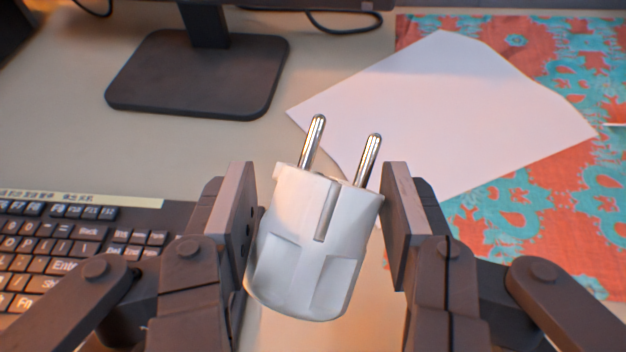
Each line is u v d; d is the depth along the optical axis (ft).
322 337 1.070
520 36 1.850
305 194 0.338
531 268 0.256
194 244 0.276
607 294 1.094
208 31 1.786
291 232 0.341
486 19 1.954
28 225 1.278
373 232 1.260
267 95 1.636
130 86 1.727
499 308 0.261
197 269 0.262
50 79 1.867
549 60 1.731
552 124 1.488
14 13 1.978
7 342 0.218
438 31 1.913
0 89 1.840
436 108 1.574
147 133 1.603
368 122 1.549
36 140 1.615
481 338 0.200
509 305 0.256
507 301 0.259
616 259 1.154
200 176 1.447
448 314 0.214
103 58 1.949
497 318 0.267
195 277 0.257
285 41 1.871
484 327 0.206
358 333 1.071
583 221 1.236
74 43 2.047
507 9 2.005
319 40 1.938
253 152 1.505
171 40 1.932
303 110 1.615
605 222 1.230
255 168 1.455
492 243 1.207
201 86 1.698
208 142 1.552
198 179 1.438
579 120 1.493
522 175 1.358
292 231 0.341
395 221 0.334
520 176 1.356
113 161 1.519
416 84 1.667
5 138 1.633
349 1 1.386
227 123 1.612
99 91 1.790
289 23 2.049
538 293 0.245
